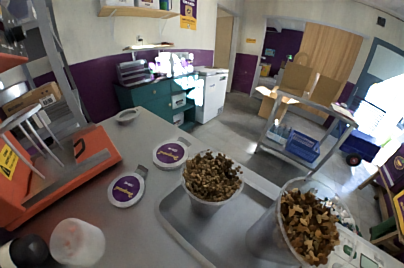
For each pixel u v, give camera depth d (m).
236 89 3.402
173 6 1.154
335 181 1.066
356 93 1.210
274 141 1.363
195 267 0.132
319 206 0.093
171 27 1.318
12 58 0.082
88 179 0.224
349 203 0.810
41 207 0.150
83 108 1.039
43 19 0.167
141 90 0.980
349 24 0.879
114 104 1.331
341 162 1.294
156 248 0.151
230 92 3.492
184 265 0.134
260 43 2.294
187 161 0.148
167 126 0.410
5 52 0.060
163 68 1.307
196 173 0.151
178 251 0.150
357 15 0.678
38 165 0.207
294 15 1.486
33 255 0.073
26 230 0.116
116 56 1.076
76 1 0.523
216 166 0.158
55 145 0.262
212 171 0.157
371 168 1.104
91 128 0.334
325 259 0.053
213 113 2.026
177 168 0.269
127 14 0.857
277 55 5.699
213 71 1.508
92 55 0.899
